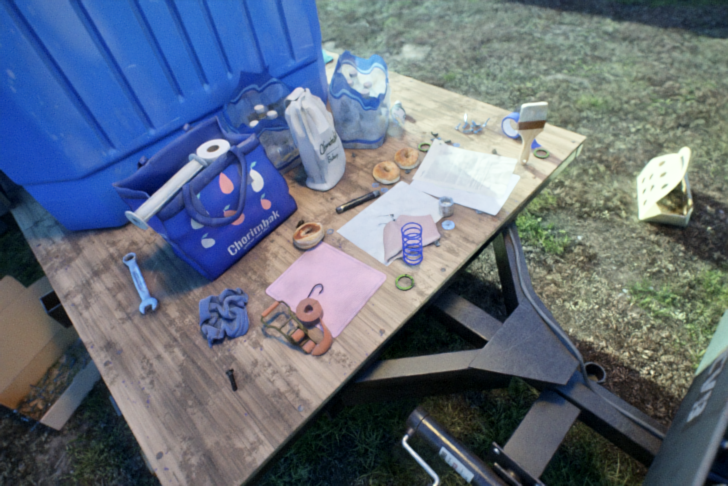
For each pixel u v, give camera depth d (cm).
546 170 130.8
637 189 200.3
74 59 101.8
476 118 155.5
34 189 119.6
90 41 102.3
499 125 150.7
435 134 150.0
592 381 98.7
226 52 128.5
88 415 150.9
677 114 236.6
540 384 102.9
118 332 105.7
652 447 88.0
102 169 120.0
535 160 134.8
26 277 203.3
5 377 151.2
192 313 107.3
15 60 94.1
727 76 260.4
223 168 104.4
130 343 103.0
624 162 214.6
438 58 320.2
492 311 162.6
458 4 396.0
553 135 143.1
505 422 134.1
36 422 150.3
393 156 144.6
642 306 156.3
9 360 151.4
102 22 102.2
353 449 130.5
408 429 97.5
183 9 113.9
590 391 97.2
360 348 95.2
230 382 93.0
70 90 105.3
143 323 106.8
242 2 125.7
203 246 106.0
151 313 108.7
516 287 111.6
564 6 363.8
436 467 127.3
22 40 93.3
